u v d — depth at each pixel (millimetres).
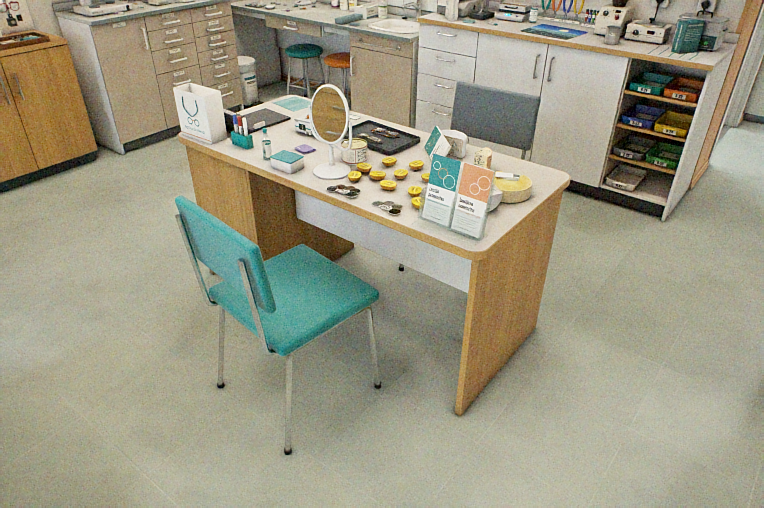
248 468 1936
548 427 2085
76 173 3817
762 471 1935
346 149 2027
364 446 2012
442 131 2292
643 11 3375
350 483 1890
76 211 3392
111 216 3344
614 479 1907
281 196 2492
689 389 2242
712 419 2119
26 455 1975
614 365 2349
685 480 1905
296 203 2576
